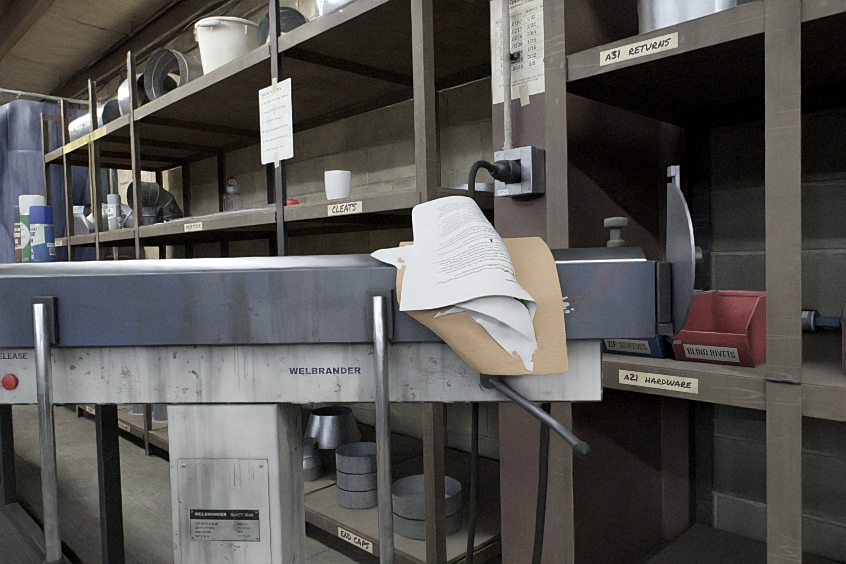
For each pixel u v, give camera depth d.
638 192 1.822
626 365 1.182
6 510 2.252
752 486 1.779
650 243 1.881
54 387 0.949
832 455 1.638
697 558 1.629
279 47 1.979
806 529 1.686
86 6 4.231
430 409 1.560
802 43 1.199
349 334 0.874
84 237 3.472
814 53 1.263
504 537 1.538
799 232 0.961
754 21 0.996
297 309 0.880
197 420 0.926
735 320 1.302
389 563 0.862
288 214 1.988
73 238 3.617
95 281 0.906
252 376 0.919
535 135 1.417
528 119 1.428
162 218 3.057
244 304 0.887
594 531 1.664
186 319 0.895
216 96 2.628
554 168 1.269
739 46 1.207
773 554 1.009
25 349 0.951
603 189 1.679
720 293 1.319
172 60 2.917
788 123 0.964
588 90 1.380
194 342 0.896
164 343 0.900
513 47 1.447
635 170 1.808
